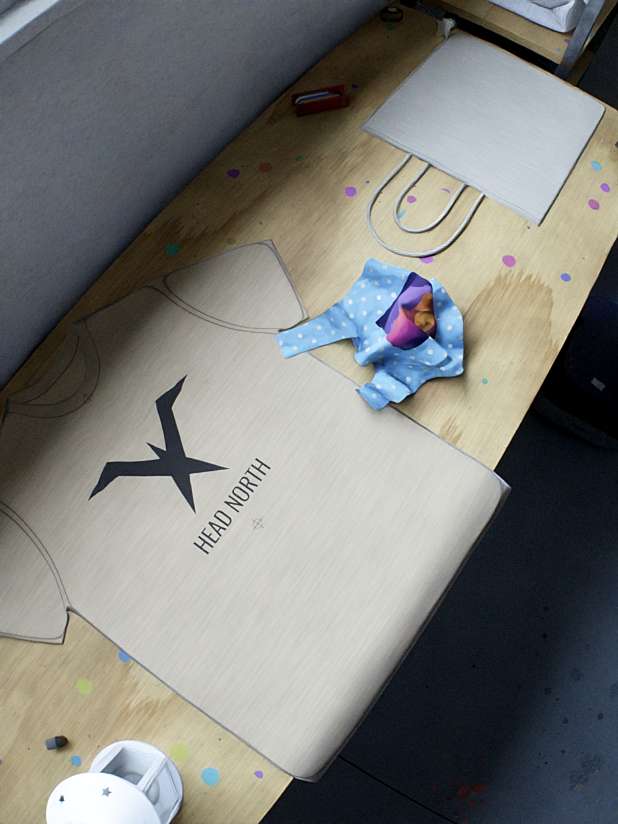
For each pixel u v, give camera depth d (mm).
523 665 1418
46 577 632
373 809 1292
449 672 1414
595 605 1470
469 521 661
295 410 704
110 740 576
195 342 732
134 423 696
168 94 672
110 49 535
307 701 590
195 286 760
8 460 678
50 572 635
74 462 678
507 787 1307
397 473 680
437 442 695
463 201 820
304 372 722
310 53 909
